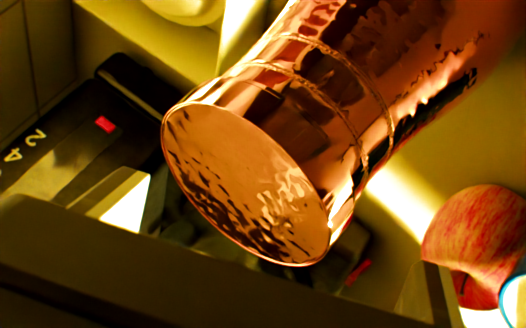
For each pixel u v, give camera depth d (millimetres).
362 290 673
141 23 548
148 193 638
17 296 105
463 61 315
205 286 116
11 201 124
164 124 294
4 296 104
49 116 592
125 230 126
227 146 276
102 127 591
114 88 623
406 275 615
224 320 109
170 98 622
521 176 464
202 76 528
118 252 119
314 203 266
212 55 540
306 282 628
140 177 185
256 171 275
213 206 313
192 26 553
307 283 628
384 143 294
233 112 260
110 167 576
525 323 413
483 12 317
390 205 567
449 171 503
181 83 634
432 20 303
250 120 257
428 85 305
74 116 596
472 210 457
